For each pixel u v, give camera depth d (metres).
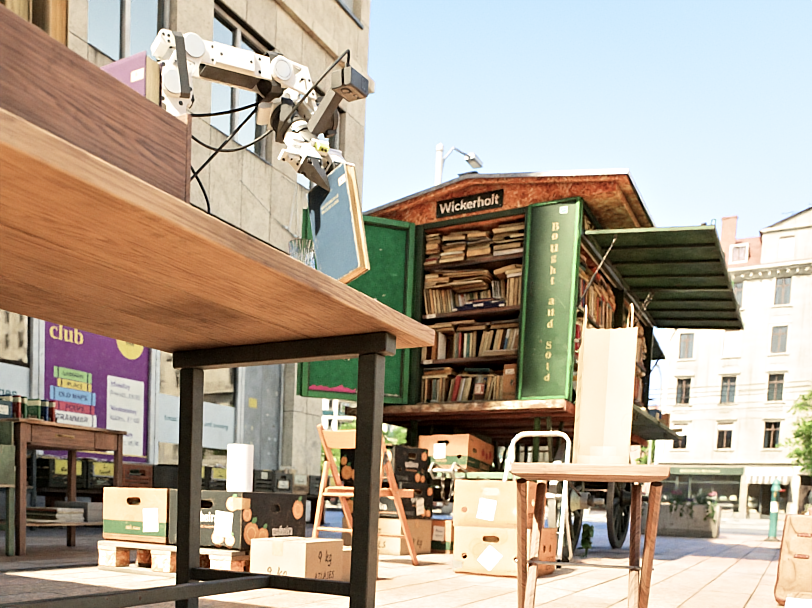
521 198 5.305
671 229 4.850
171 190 1.050
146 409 9.850
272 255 1.207
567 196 5.145
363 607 1.669
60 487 7.324
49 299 1.442
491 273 5.815
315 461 12.902
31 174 0.873
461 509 4.149
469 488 4.120
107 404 9.293
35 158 0.834
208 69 1.504
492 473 5.433
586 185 5.080
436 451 5.639
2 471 4.189
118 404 9.442
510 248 5.392
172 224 1.020
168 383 11.565
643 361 7.763
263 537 3.429
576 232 5.090
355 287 5.583
